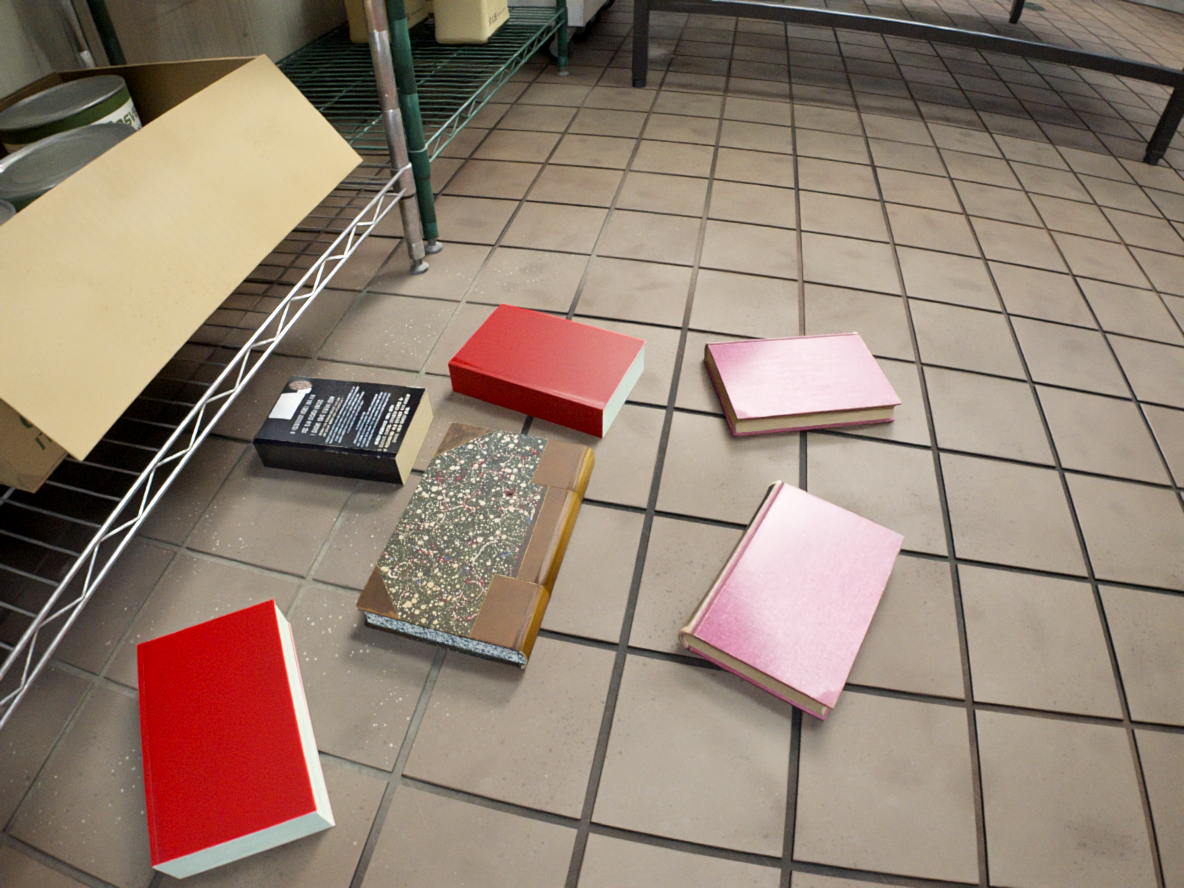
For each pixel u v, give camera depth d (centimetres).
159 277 53.7
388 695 57.6
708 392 82.8
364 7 74.3
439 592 60.4
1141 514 68.2
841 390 78.3
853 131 139.5
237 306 98.2
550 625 62.1
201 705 52.1
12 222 44.9
